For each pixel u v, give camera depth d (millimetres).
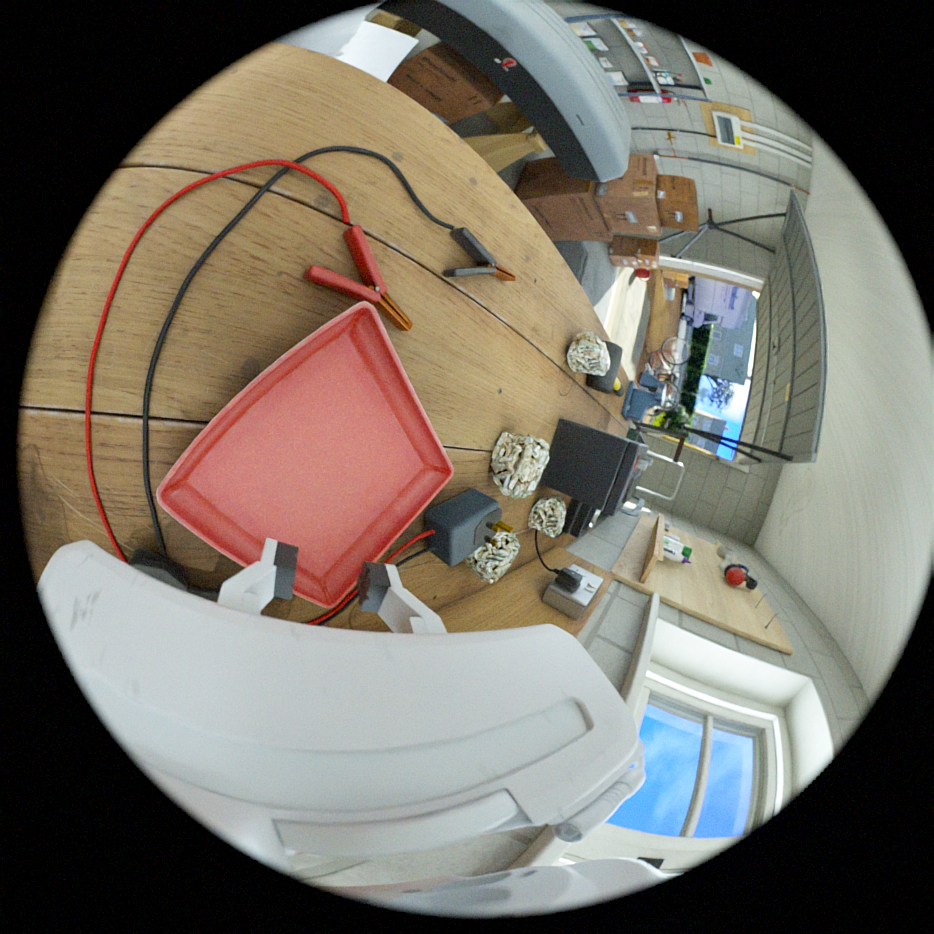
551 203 1176
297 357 145
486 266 233
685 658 525
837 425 852
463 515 309
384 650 66
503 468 359
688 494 2403
